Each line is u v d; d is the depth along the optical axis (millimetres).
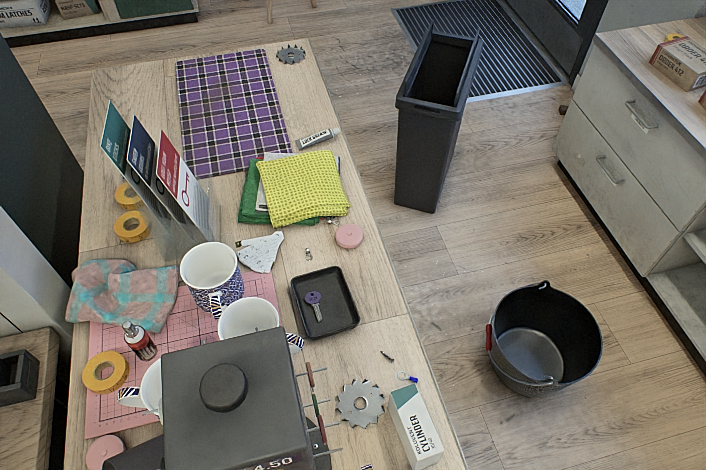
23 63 2797
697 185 1550
